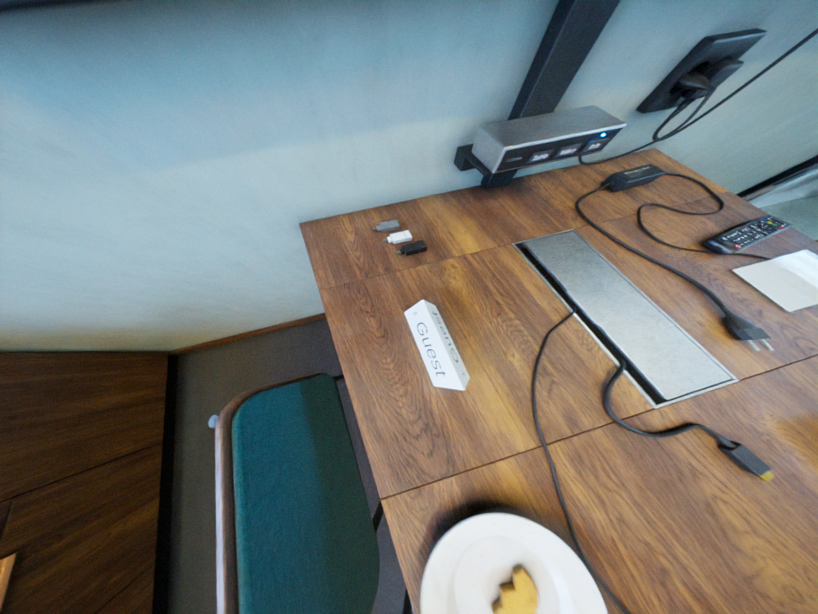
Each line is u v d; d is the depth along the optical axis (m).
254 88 0.199
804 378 0.247
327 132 0.252
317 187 0.322
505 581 0.181
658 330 0.276
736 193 0.900
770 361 0.256
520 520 0.190
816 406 0.234
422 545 0.196
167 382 0.917
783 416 0.231
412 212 0.386
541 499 0.208
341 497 0.265
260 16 0.162
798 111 0.457
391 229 0.364
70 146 0.204
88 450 0.610
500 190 0.405
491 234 0.358
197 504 0.763
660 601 0.177
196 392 0.932
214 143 0.233
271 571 0.167
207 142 0.230
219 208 0.313
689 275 0.311
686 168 0.415
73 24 0.145
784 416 0.231
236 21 0.161
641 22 0.229
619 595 0.179
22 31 0.143
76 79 0.167
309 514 0.217
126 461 0.671
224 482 0.173
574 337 0.277
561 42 0.210
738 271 0.308
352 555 0.241
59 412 0.591
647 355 0.263
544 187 0.405
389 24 0.183
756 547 0.189
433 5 0.179
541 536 0.186
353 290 0.318
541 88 0.248
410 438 0.233
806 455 0.216
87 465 0.597
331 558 0.216
